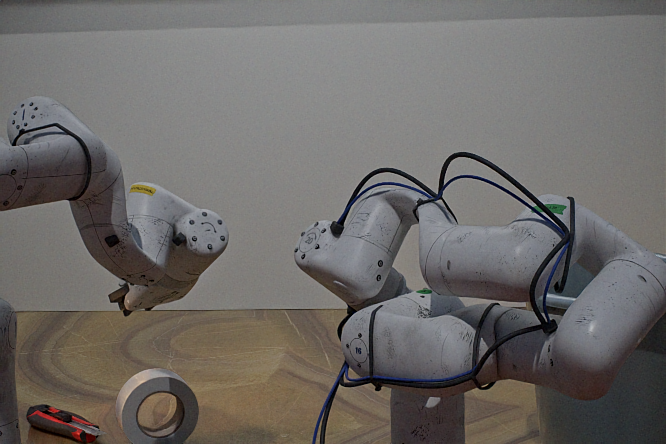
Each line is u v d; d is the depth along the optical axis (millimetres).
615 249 1698
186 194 2954
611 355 1618
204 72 2893
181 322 2929
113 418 2424
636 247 1689
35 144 1748
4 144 1734
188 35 2880
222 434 2335
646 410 2070
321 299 2974
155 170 2949
